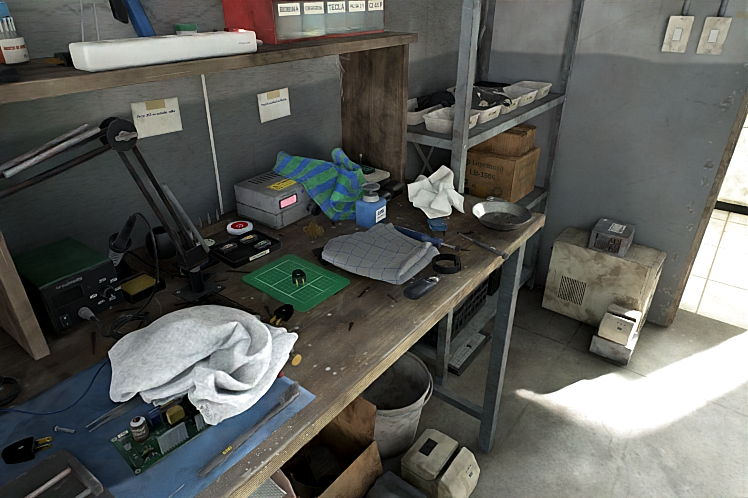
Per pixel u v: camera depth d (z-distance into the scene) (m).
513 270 1.277
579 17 1.877
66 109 0.942
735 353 2.038
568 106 2.095
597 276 2.091
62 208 0.988
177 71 0.775
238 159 1.298
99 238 1.065
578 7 1.888
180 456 0.596
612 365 1.975
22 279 0.785
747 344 2.088
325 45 1.011
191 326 0.719
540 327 2.196
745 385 1.875
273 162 1.399
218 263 1.014
